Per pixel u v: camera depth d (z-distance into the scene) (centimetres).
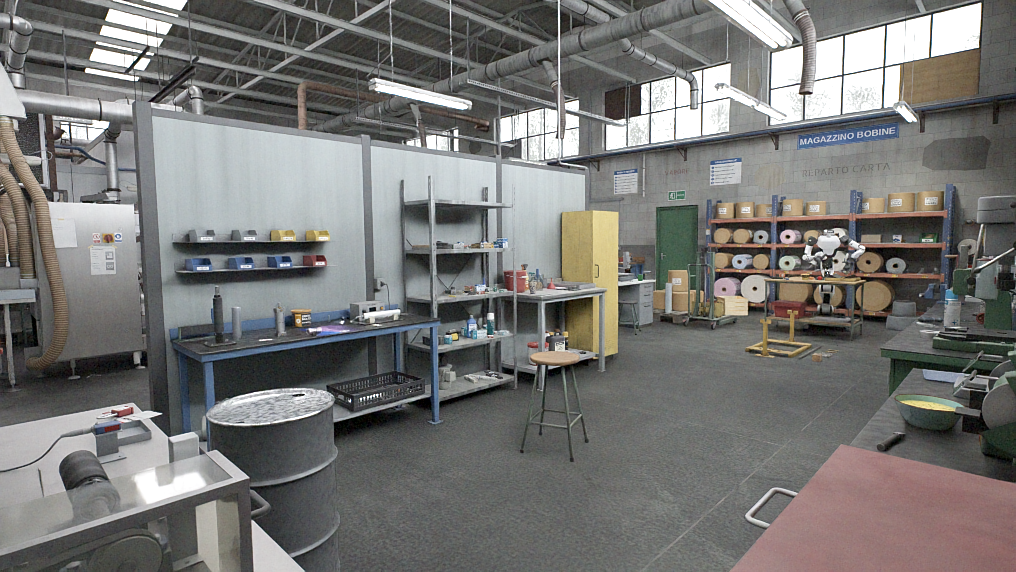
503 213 526.0
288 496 195.4
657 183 1158.5
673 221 1146.6
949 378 195.7
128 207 567.7
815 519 82.6
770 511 266.1
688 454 337.5
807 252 800.9
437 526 255.4
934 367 219.9
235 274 349.2
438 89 982.4
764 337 613.3
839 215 871.5
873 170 880.9
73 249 536.4
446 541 242.6
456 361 490.5
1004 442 118.2
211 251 338.3
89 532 60.4
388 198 430.4
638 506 272.5
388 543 241.5
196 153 329.7
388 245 432.4
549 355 349.2
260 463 190.9
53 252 515.1
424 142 1042.6
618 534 246.8
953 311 271.8
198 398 336.7
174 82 772.1
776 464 321.2
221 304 303.2
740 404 437.9
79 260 540.2
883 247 832.2
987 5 771.8
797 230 967.6
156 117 313.8
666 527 252.4
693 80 998.6
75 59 1010.9
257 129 355.0
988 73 775.5
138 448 135.5
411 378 410.8
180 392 323.8
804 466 318.0
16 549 56.2
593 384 503.2
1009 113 762.4
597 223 564.7
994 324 215.6
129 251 570.1
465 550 235.4
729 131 1042.8
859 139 891.9
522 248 548.2
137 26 1104.6
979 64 788.4
